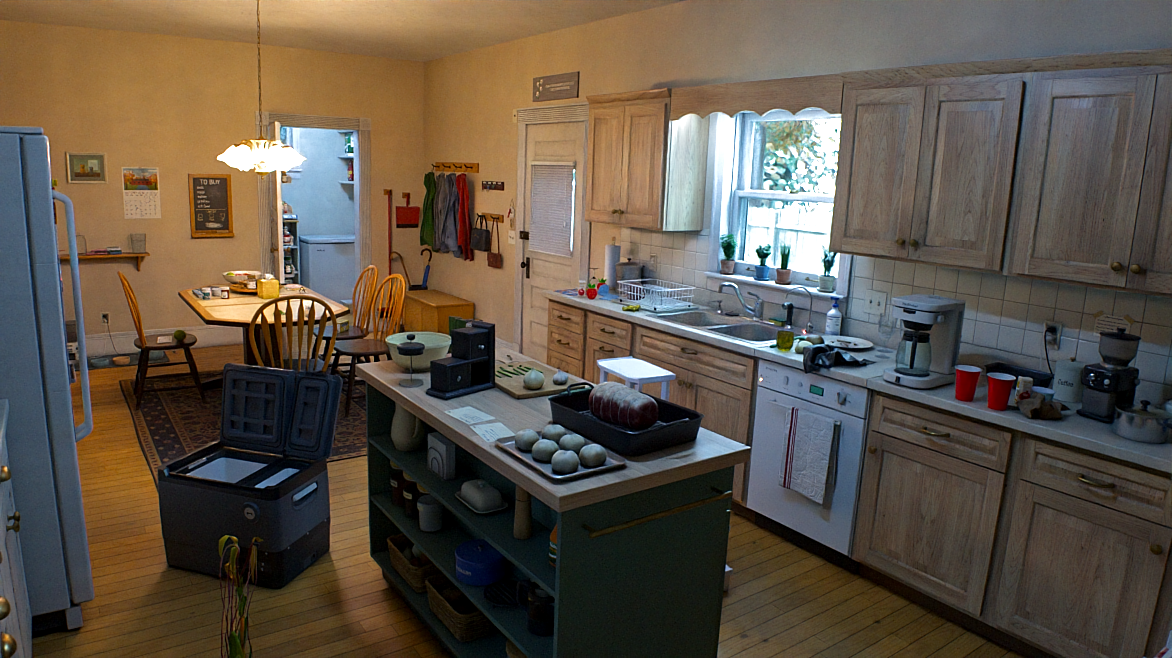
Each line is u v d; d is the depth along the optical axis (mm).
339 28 5907
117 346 6520
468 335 2630
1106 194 2550
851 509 3216
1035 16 2985
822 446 3253
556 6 4902
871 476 3120
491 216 6609
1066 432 2455
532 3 4837
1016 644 2757
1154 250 2450
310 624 2801
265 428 3348
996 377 2730
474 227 7073
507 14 5208
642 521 1977
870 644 2804
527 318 6434
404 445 2885
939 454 2864
